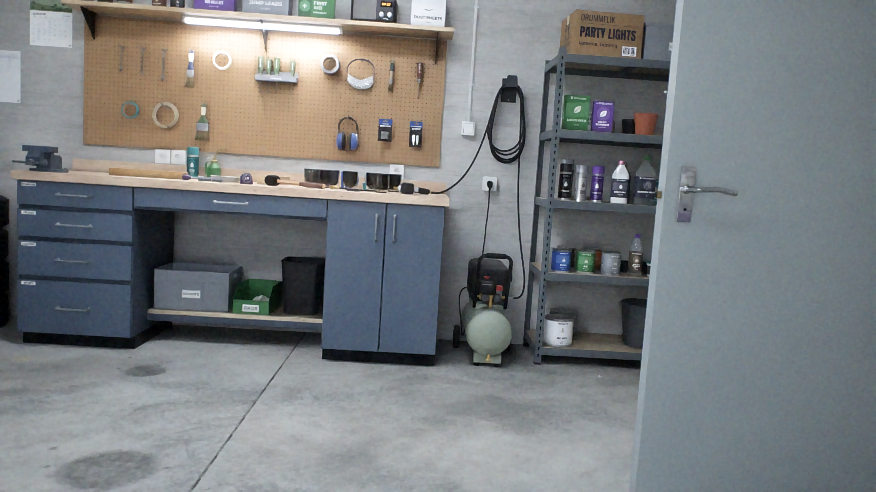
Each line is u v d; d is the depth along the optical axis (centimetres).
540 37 408.0
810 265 195.8
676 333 192.0
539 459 252.7
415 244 354.3
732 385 196.4
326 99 405.9
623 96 413.1
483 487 226.9
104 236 349.3
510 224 419.4
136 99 402.8
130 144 405.4
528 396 325.4
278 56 402.5
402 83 406.2
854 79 191.4
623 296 426.2
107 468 222.9
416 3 388.5
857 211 196.2
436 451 253.8
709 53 184.2
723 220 190.3
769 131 189.3
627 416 306.3
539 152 413.8
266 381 322.2
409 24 405.0
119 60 400.2
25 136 405.5
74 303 352.5
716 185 188.8
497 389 333.0
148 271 373.7
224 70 402.5
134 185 345.4
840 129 192.5
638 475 195.2
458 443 262.8
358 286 355.8
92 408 274.1
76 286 351.6
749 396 197.7
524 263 422.2
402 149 410.3
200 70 402.1
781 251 194.0
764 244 192.9
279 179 361.0
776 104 188.7
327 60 403.5
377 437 263.4
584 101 373.1
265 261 417.5
